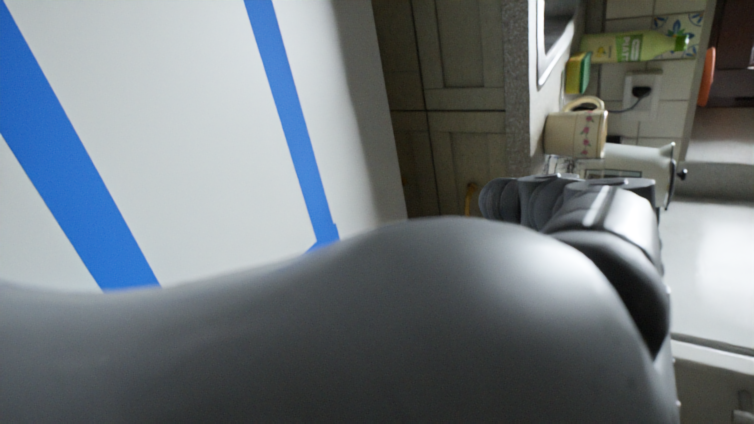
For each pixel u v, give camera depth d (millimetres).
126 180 321
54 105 277
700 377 789
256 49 413
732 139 1180
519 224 122
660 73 1062
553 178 110
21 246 270
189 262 375
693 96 1089
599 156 766
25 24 260
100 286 313
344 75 538
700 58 1042
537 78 683
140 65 321
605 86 1159
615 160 954
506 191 124
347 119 554
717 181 1167
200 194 377
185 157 361
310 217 510
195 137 367
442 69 739
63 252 290
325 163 524
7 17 252
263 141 434
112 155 311
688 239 1047
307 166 496
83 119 292
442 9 690
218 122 385
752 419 721
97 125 300
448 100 760
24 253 272
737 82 1200
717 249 1003
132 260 331
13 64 257
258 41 414
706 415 829
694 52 1034
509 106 684
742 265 951
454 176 843
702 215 1110
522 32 619
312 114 494
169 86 342
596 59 1065
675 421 61
